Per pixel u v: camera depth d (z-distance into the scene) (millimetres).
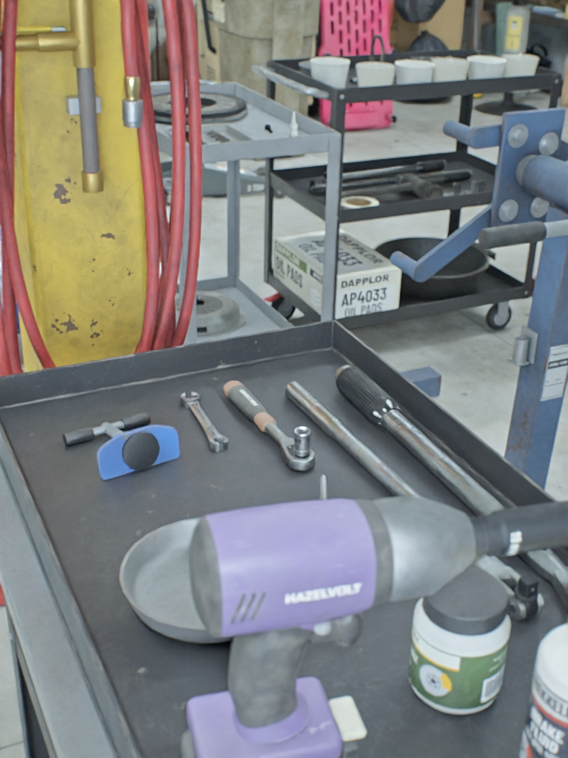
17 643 1264
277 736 642
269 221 3310
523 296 3312
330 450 1099
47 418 1146
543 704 639
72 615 806
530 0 7112
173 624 790
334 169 2535
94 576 895
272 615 579
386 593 598
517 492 1003
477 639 730
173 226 1284
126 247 1367
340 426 1108
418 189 3094
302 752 638
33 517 918
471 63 2948
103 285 1376
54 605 877
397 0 6355
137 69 1158
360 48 5789
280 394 1213
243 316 3121
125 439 1035
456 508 1006
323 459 1082
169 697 768
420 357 3196
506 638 742
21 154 1263
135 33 1156
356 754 667
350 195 3063
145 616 808
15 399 1167
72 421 1141
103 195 1321
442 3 6413
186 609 845
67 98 1236
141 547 885
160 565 894
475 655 728
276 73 3029
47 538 878
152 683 781
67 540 942
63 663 814
